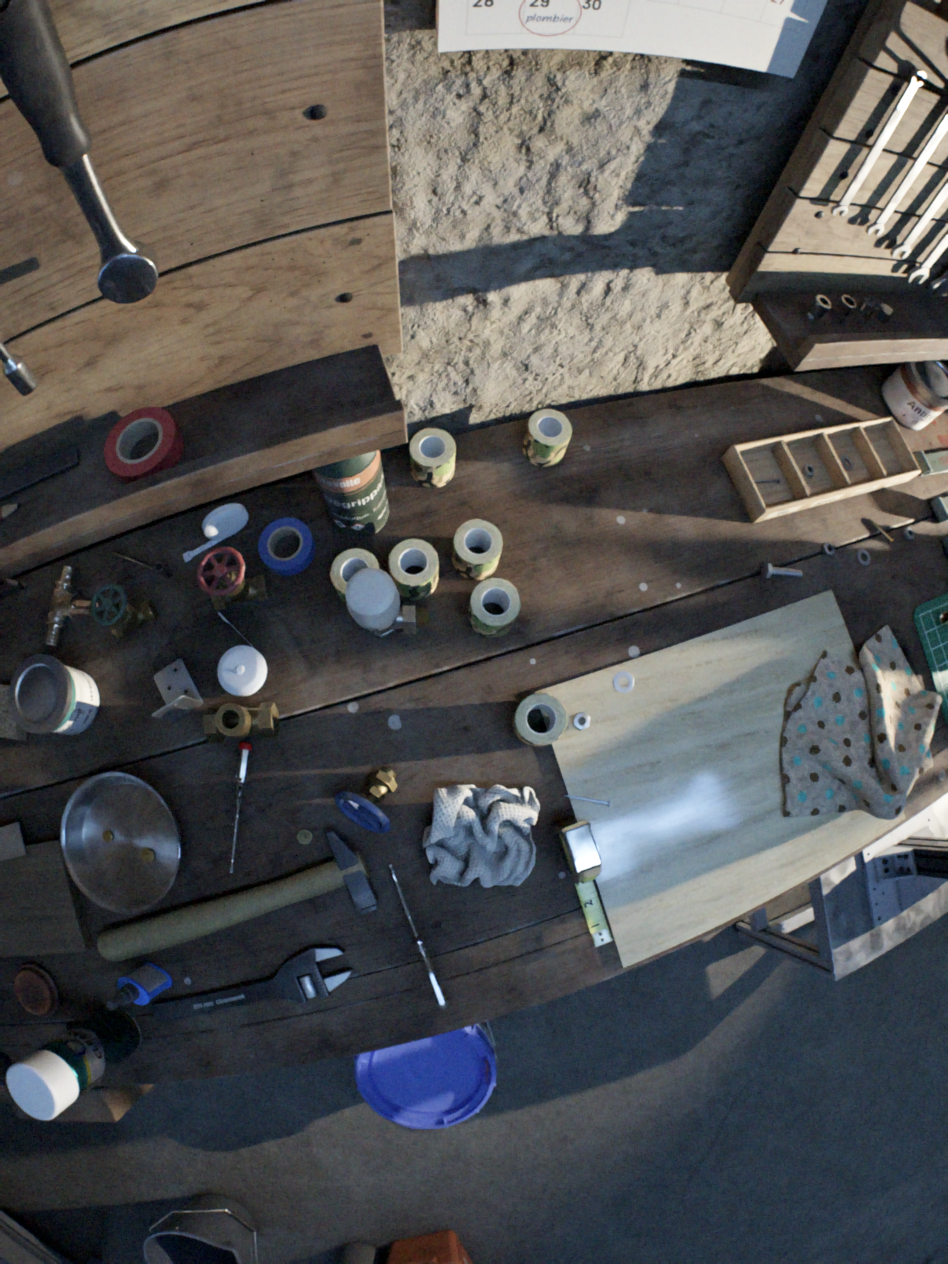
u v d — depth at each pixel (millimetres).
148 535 645
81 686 559
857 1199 1119
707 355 681
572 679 630
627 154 362
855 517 704
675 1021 1314
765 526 690
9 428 358
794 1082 1261
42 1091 324
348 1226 1103
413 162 329
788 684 639
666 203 425
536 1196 1160
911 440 750
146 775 579
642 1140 1216
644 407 721
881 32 195
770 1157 1191
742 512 692
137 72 169
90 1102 471
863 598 675
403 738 606
